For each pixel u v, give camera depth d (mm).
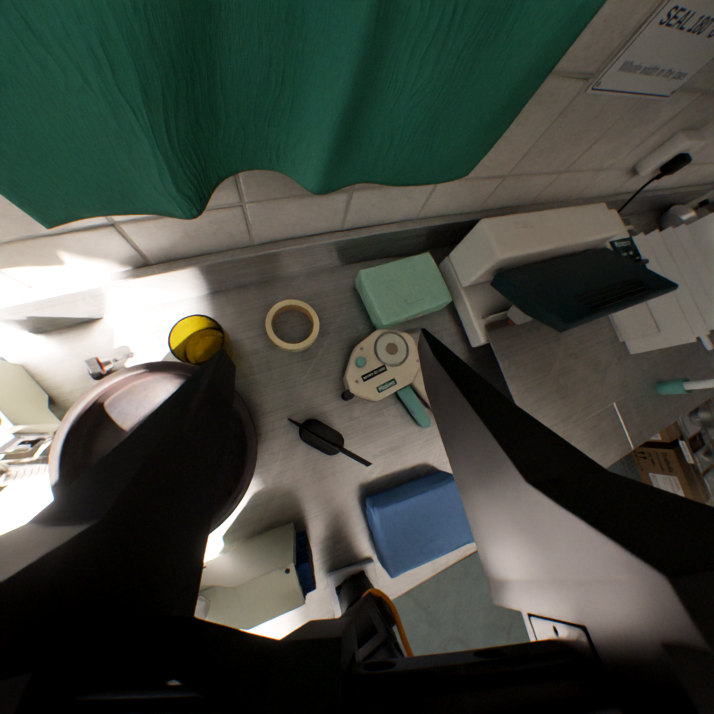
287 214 381
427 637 1252
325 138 187
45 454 374
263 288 496
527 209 569
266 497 429
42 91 118
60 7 93
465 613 1313
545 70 187
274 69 152
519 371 512
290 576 308
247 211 353
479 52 164
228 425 90
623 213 769
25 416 320
